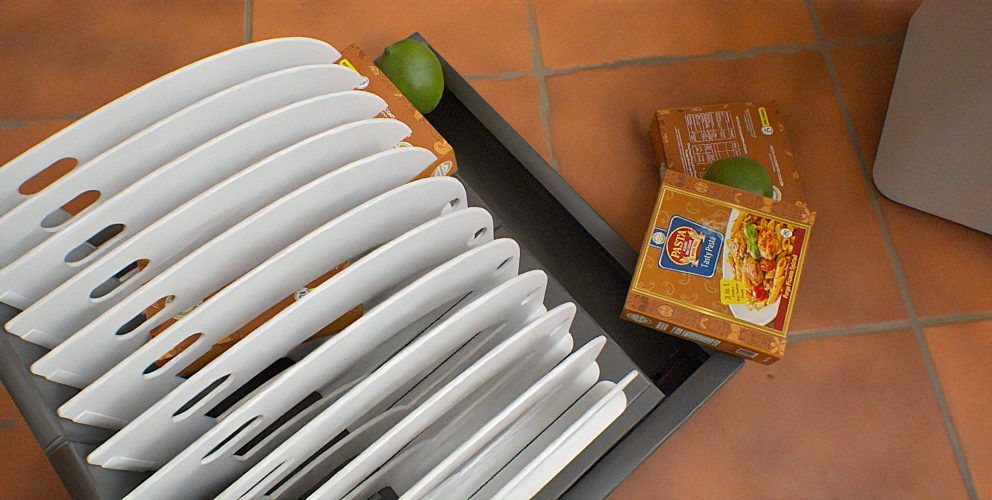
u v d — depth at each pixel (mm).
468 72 753
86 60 761
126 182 438
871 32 770
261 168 422
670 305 540
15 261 385
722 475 605
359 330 387
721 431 618
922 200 670
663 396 552
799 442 614
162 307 421
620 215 692
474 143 714
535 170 623
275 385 362
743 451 612
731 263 547
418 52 611
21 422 624
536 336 442
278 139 462
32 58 762
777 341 525
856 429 618
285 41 486
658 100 739
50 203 408
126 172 432
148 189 412
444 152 510
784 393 630
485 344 508
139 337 411
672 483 603
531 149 631
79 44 768
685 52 761
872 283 666
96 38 771
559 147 720
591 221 605
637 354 636
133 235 434
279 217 419
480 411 521
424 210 485
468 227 477
